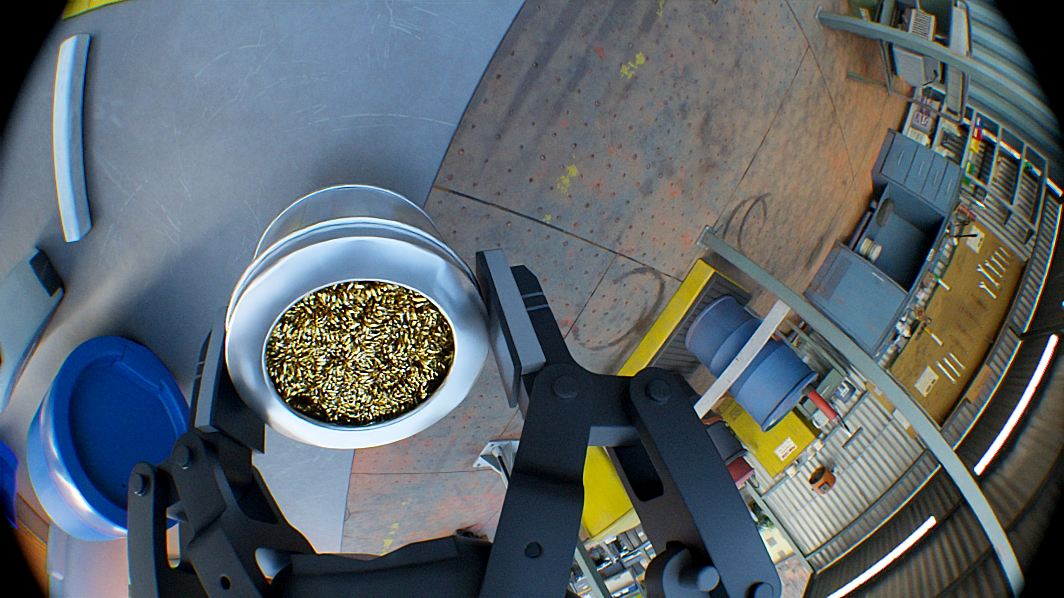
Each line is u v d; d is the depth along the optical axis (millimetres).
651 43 822
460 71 101
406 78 95
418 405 92
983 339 1155
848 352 868
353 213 67
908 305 1629
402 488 1784
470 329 83
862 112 1398
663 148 1093
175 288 94
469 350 87
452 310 77
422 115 106
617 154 1046
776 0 773
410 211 85
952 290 1501
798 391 1223
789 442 2459
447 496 2037
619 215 1208
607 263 1331
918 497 1466
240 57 63
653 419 62
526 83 802
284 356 66
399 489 1780
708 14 786
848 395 2158
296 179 100
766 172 1375
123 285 77
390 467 1610
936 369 1599
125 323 85
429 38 89
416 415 92
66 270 52
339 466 203
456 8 85
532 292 85
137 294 84
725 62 931
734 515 50
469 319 81
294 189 102
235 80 67
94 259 62
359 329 73
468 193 948
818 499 2412
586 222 1173
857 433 1014
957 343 1422
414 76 96
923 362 1734
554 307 1364
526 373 71
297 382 69
